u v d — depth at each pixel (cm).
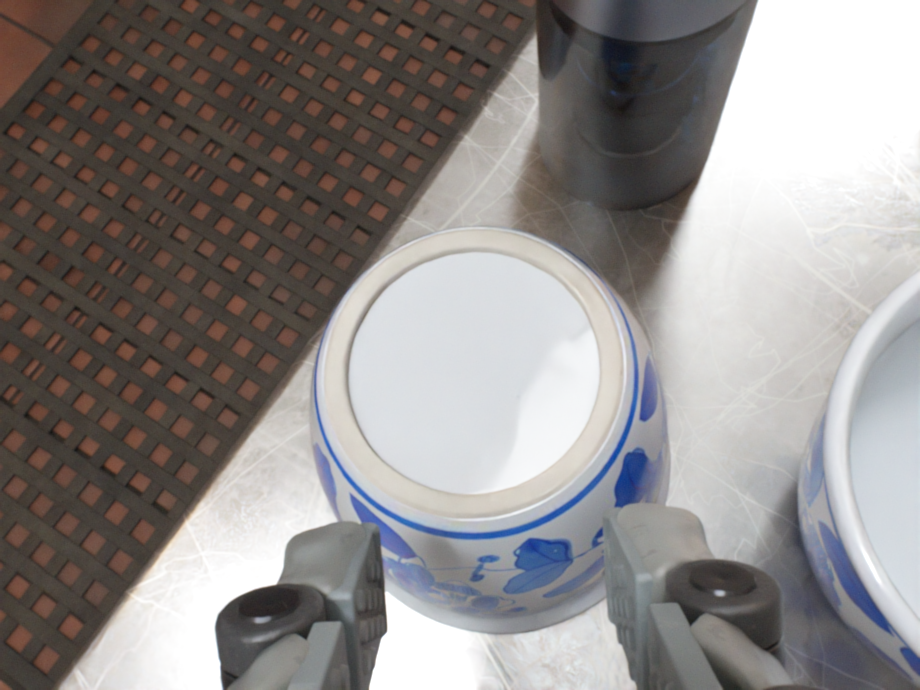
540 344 16.7
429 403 16.6
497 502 15.7
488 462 16.1
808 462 17.9
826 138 25.4
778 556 22.1
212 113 138.2
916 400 21.5
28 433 124.4
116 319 128.4
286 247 129.3
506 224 25.7
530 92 26.9
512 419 16.3
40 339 128.7
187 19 143.3
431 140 132.9
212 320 126.9
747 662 9.1
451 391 16.6
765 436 23.0
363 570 12.0
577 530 16.7
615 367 16.2
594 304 16.6
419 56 136.9
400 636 22.4
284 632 10.2
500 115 26.8
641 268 24.8
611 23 18.4
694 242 24.9
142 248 132.2
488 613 19.9
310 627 10.4
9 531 120.7
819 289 24.1
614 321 16.6
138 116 138.7
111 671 22.9
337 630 10.3
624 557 11.7
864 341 15.9
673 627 9.8
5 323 130.0
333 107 135.7
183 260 130.3
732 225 24.9
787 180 25.1
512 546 16.3
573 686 21.7
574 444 15.9
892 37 26.1
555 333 16.8
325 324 25.4
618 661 21.7
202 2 144.0
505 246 17.2
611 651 21.8
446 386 16.7
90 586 117.4
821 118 25.6
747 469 22.8
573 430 16.2
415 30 138.4
